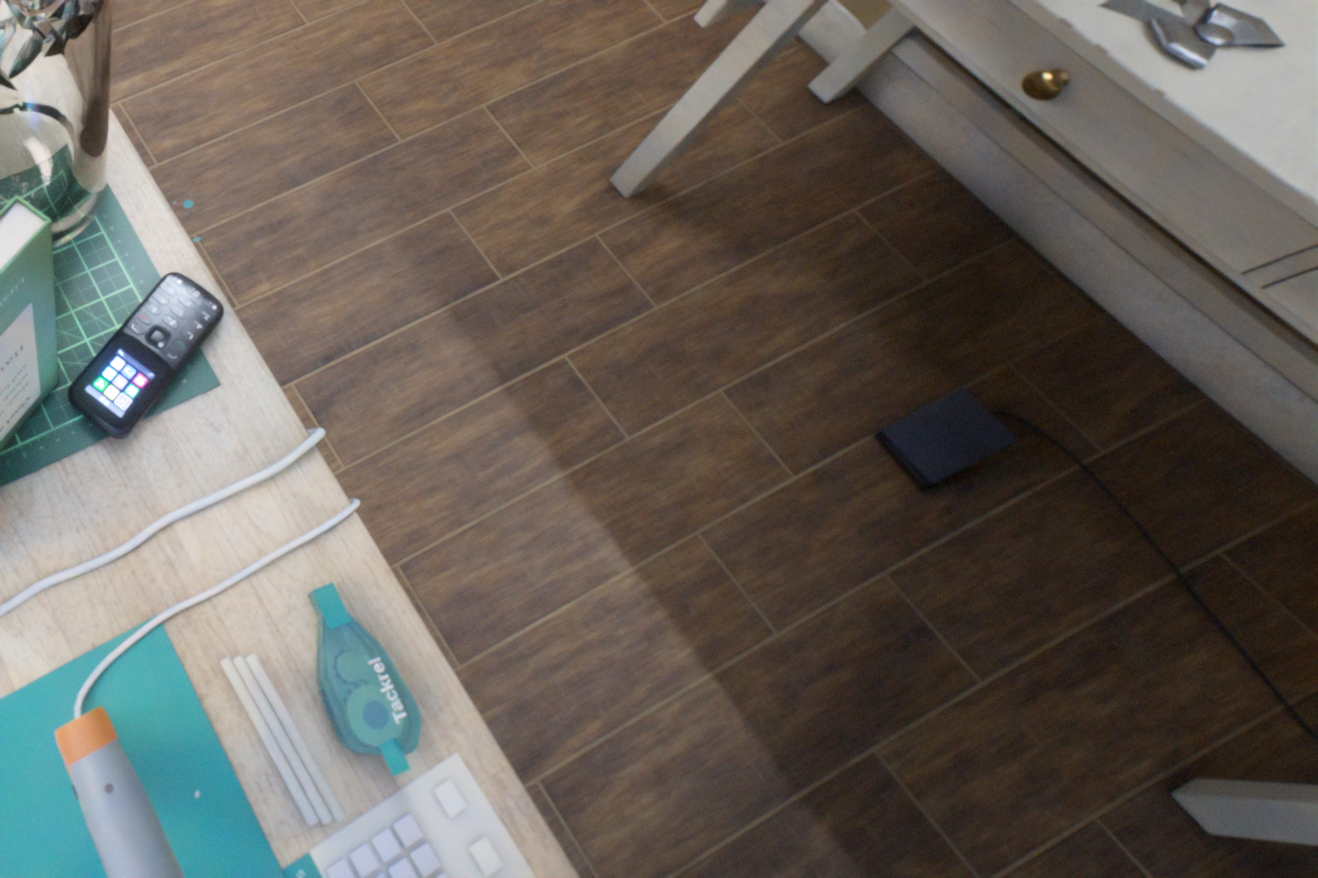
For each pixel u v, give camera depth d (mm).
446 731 665
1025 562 1574
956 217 1852
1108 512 1610
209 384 775
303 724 667
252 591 706
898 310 1767
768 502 1613
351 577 710
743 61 1536
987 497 1618
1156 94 1095
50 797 647
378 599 703
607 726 1465
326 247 1830
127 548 715
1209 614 1543
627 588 1552
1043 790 1437
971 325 1754
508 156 1919
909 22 1773
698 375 1712
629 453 1650
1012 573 1566
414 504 1612
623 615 1534
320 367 1723
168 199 1879
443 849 634
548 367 1720
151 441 757
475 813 643
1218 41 1108
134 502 736
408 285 1793
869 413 1681
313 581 709
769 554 1576
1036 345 1737
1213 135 1070
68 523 729
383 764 656
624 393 1698
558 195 1878
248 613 699
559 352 1732
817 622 1531
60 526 728
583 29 2061
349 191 1885
